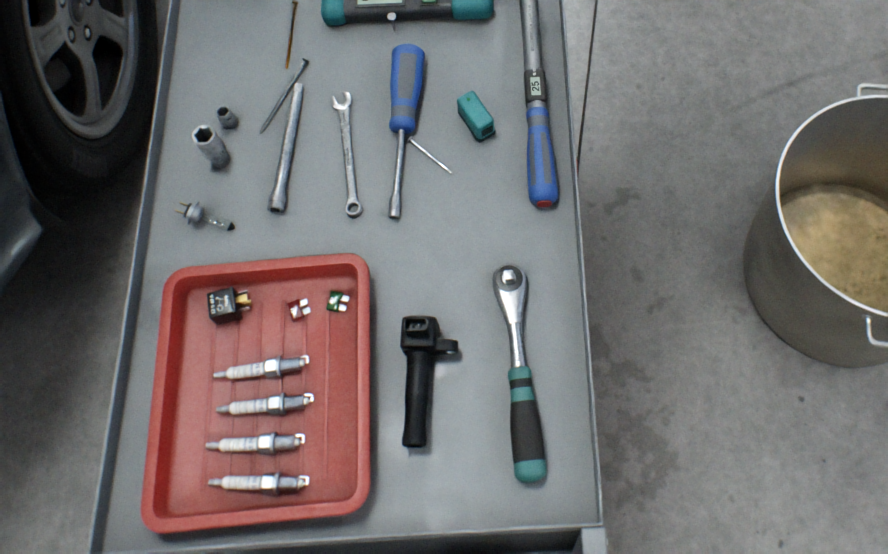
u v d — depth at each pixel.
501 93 1.109
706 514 1.707
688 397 1.795
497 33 1.145
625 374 1.815
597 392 1.802
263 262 0.992
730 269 1.902
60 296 1.902
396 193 1.041
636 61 2.115
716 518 1.704
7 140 1.453
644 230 1.941
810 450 1.752
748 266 1.843
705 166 2.001
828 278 1.885
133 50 1.999
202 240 1.036
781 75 2.093
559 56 1.130
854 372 1.812
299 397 0.944
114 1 1.991
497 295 0.983
